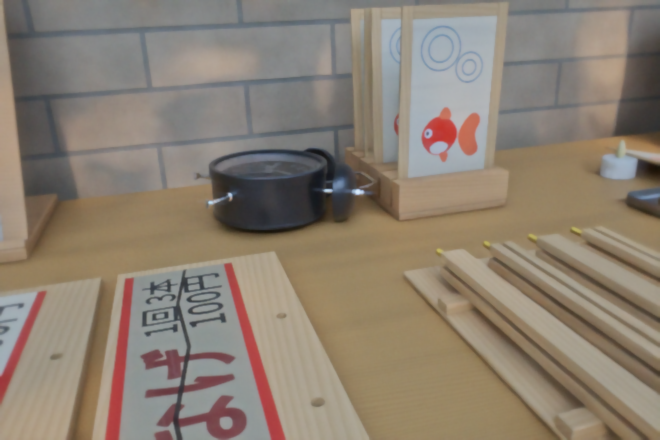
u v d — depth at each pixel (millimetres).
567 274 381
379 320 364
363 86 634
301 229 525
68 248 503
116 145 665
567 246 389
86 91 635
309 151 606
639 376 278
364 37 574
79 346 333
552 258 397
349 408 271
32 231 514
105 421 269
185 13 637
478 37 507
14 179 494
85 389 308
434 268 423
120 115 654
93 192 676
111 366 312
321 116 725
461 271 362
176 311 368
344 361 323
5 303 388
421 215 538
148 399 283
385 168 576
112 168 672
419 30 489
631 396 239
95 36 619
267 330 342
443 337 343
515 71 783
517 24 759
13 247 475
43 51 610
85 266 464
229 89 680
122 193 686
